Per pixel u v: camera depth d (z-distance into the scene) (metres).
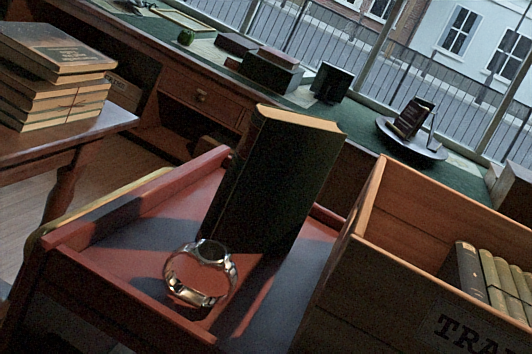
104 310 0.399
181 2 2.907
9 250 1.317
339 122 2.153
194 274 0.496
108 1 2.324
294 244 0.635
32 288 0.413
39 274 0.411
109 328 0.400
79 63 0.836
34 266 0.409
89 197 1.680
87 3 2.128
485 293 0.508
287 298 0.527
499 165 2.629
